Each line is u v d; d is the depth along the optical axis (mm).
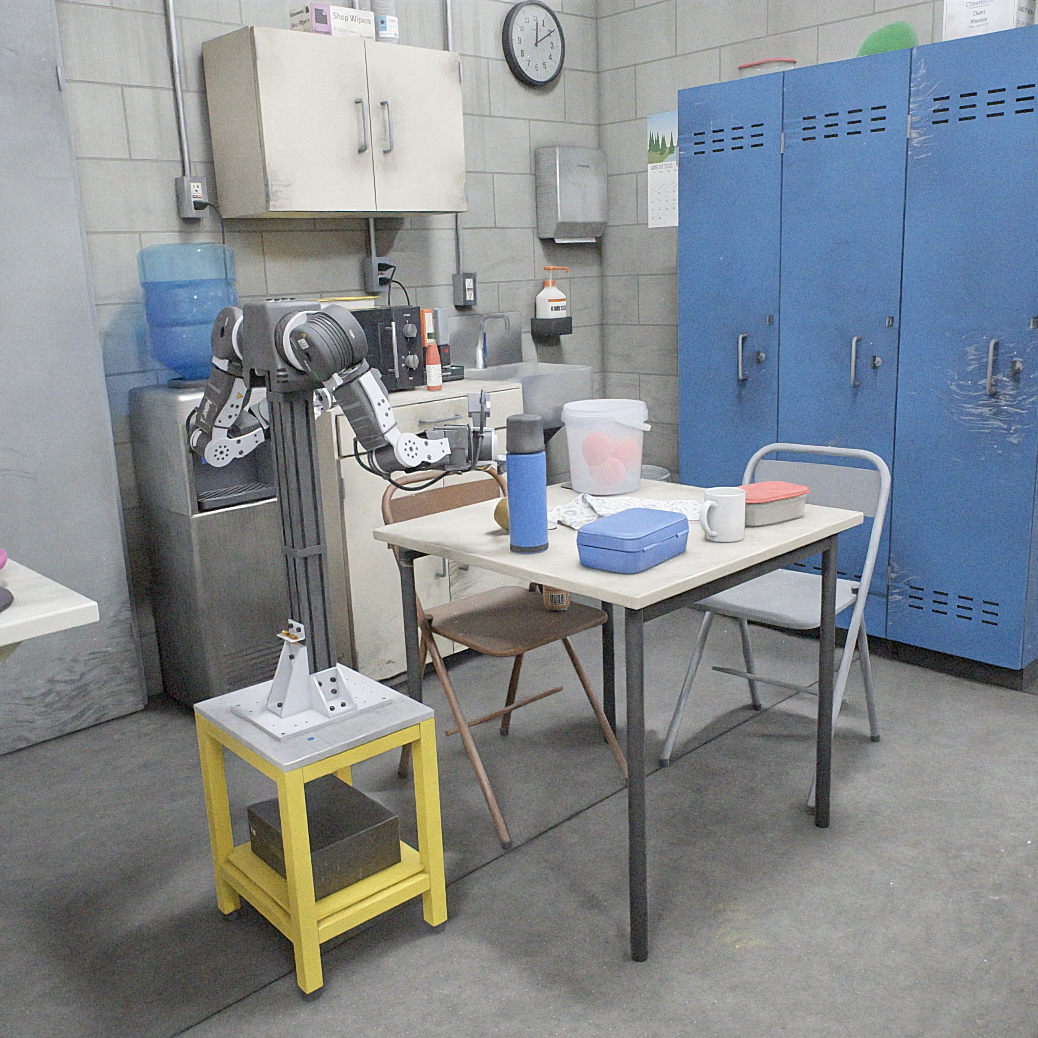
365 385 1749
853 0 3467
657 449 4442
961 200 2896
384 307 3294
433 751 1999
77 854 2426
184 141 3122
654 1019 1823
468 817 2515
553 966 1971
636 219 4290
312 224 3485
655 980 1921
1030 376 2852
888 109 2996
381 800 2613
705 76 3928
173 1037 1829
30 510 2896
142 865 2369
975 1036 1753
